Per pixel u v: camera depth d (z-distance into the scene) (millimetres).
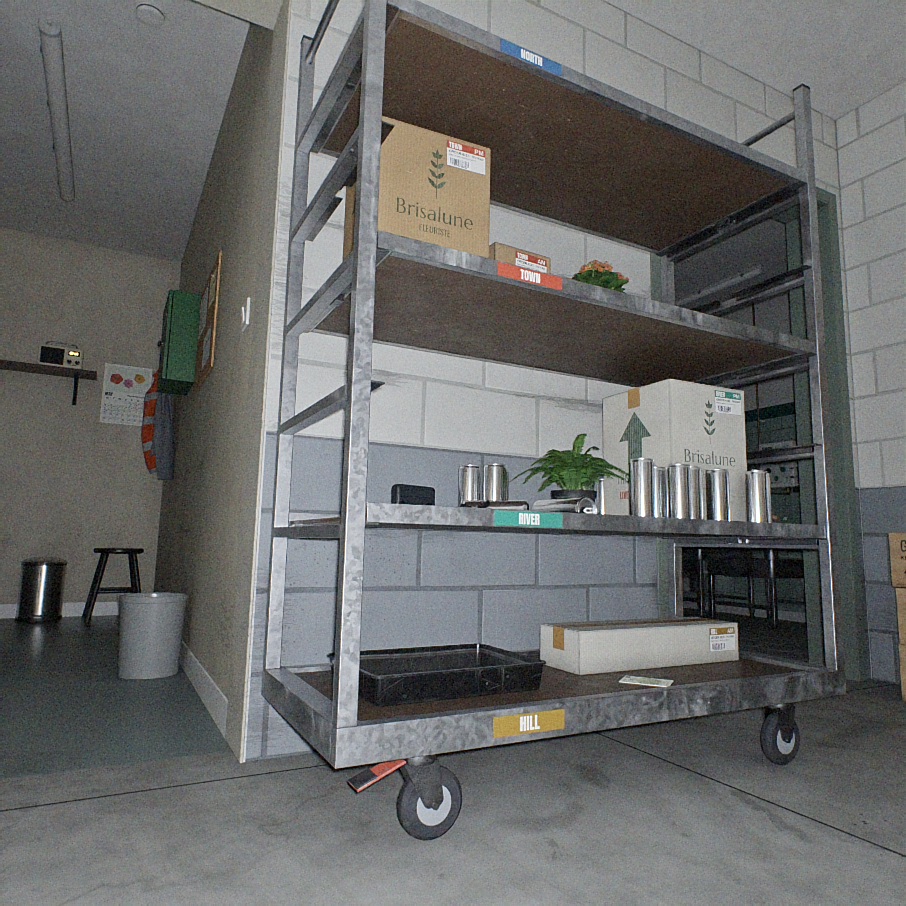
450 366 1966
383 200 1449
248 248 2152
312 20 1883
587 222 2126
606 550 2164
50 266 4492
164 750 1641
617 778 1510
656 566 2260
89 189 3881
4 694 2178
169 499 4035
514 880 1042
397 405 1869
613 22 2474
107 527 4473
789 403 5130
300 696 1273
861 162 2986
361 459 1133
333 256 1827
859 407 2897
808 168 1870
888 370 2801
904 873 1092
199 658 2338
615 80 2441
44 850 1108
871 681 2705
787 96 2954
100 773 1473
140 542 4557
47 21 2591
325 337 1790
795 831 1246
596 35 2421
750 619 5003
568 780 1491
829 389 2913
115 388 4590
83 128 3301
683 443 1739
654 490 1514
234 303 2324
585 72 2375
